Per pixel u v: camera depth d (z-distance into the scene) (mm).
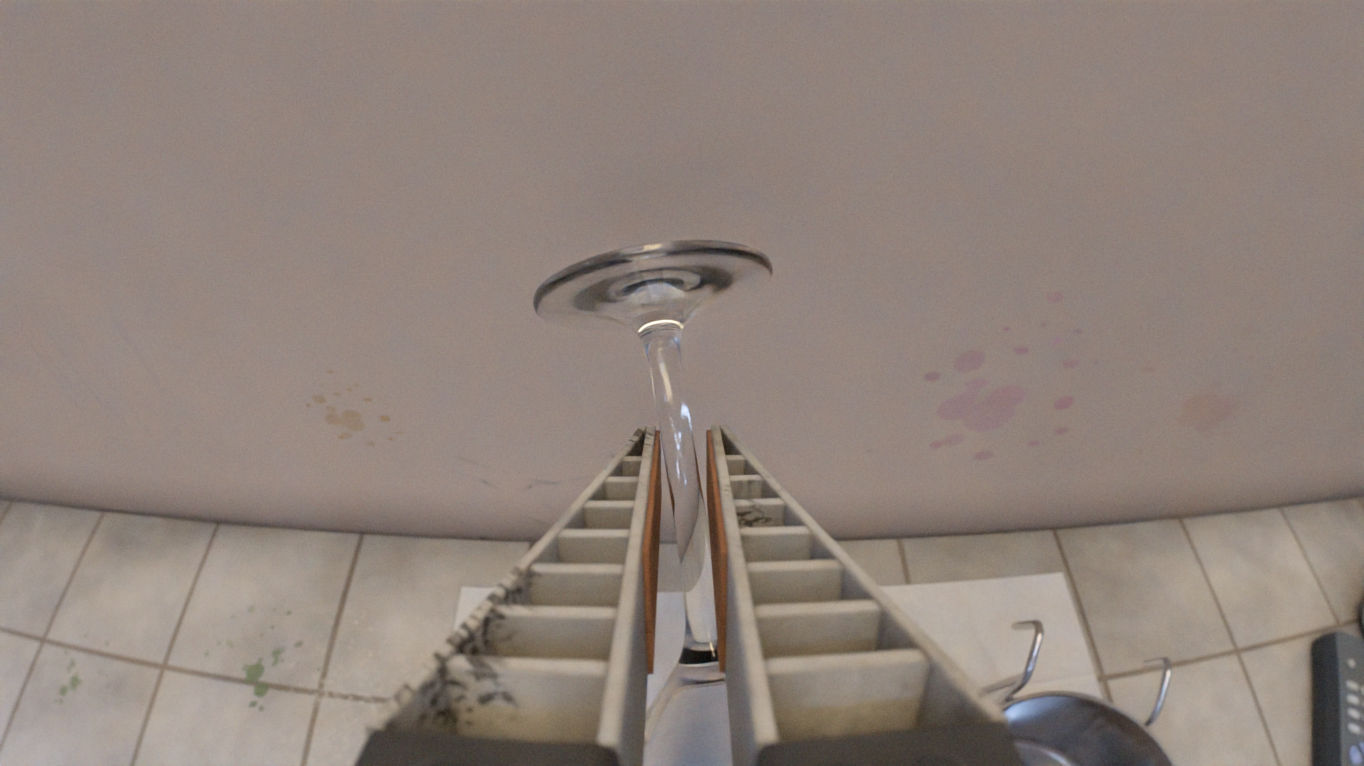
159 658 285
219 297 226
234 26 153
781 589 94
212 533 341
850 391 271
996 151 191
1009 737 57
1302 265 218
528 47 167
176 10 147
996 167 195
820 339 249
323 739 269
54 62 150
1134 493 340
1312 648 293
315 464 304
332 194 197
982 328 246
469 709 72
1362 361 261
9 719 244
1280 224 204
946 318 242
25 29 140
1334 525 352
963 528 356
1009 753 55
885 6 159
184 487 323
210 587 317
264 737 266
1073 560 345
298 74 167
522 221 209
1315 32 148
